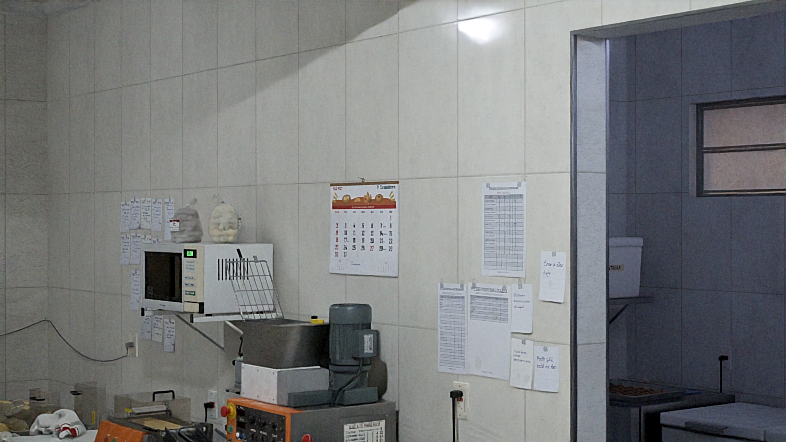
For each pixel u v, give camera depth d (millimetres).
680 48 6853
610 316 7098
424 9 4381
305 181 4991
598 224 3868
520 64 3990
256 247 5083
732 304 6581
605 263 3886
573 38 3803
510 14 4027
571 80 3807
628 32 3763
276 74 5162
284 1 5111
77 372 6801
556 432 3866
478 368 4152
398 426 4508
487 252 4117
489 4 4108
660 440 6151
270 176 5202
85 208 6709
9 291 7004
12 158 7012
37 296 7098
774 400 6375
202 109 5668
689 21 3554
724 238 6621
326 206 4872
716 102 6728
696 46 6765
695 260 6775
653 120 7008
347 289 4761
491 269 4098
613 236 7111
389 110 4545
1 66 6974
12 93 7011
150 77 6085
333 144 4832
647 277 7046
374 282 4622
